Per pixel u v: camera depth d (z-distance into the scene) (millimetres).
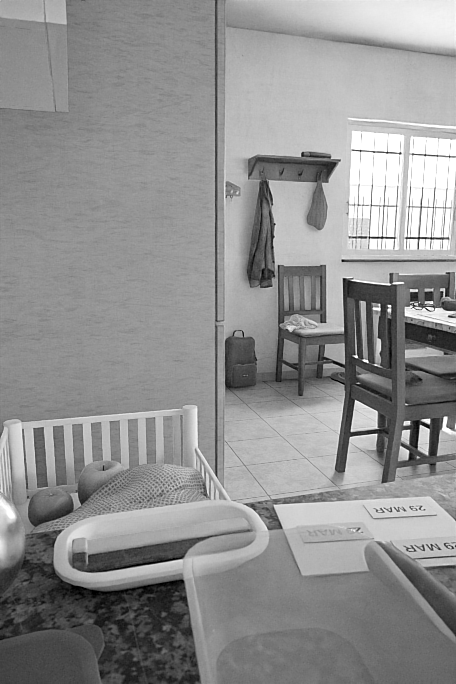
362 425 3165
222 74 888
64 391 906
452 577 323
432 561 336
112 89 841
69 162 842
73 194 852
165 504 694
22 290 856
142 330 926
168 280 923
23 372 880
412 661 257
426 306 2502
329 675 248
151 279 914
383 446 2736
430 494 431
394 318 2015
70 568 300
